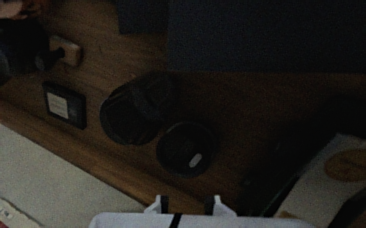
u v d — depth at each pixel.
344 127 0.249
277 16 0.094
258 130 0.313
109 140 0.502
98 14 0.339
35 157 0.550
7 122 0.593
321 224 0.251
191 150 0.345
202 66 0.122
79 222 0.448
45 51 0.365
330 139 0.218
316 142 0.241
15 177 0.512
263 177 0.339
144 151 0.462
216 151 0.360
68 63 0.406
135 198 0.470
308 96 0.259
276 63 0.103
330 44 0.090
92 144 0.547
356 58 0.089
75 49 0.381
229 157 0.363
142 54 0.339
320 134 0.243
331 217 0.249
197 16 0.109
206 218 0.214
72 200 0.478
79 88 0.456
